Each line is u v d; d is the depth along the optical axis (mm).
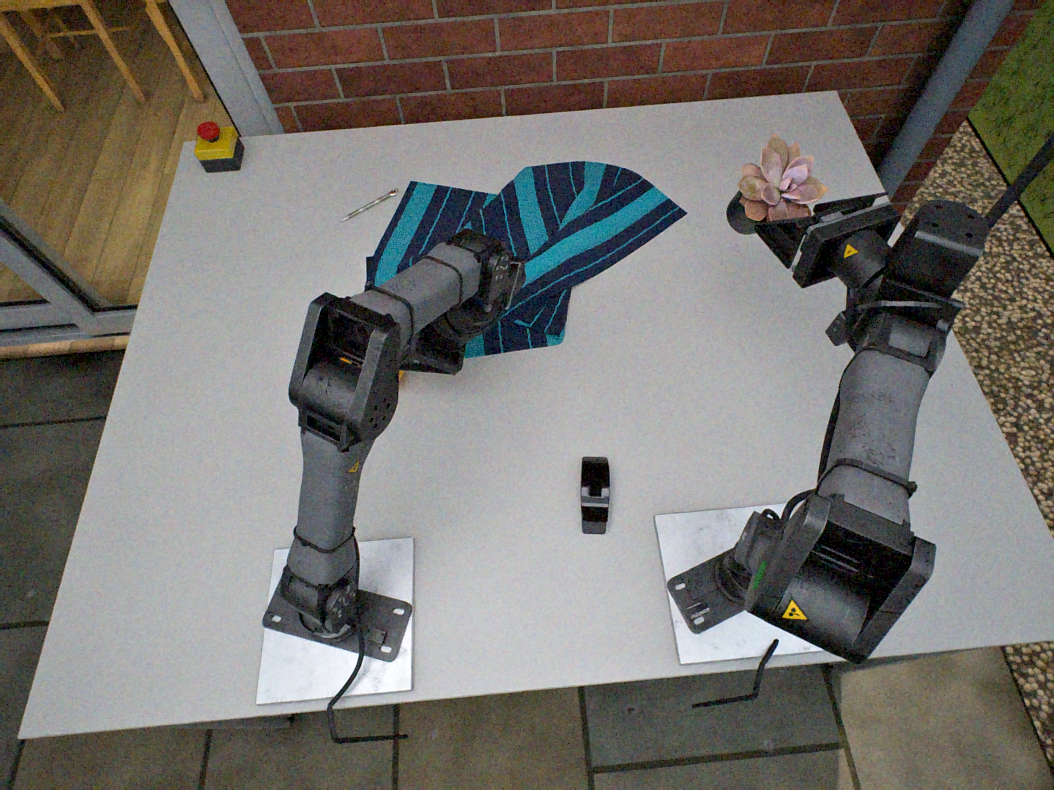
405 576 847
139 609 847
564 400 984
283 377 1018
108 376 1969
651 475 920
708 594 816
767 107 1304
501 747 1452
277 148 1282
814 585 460
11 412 1915
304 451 624
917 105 1389
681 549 855
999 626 809
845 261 643
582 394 989
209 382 1017
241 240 1164
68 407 1918
